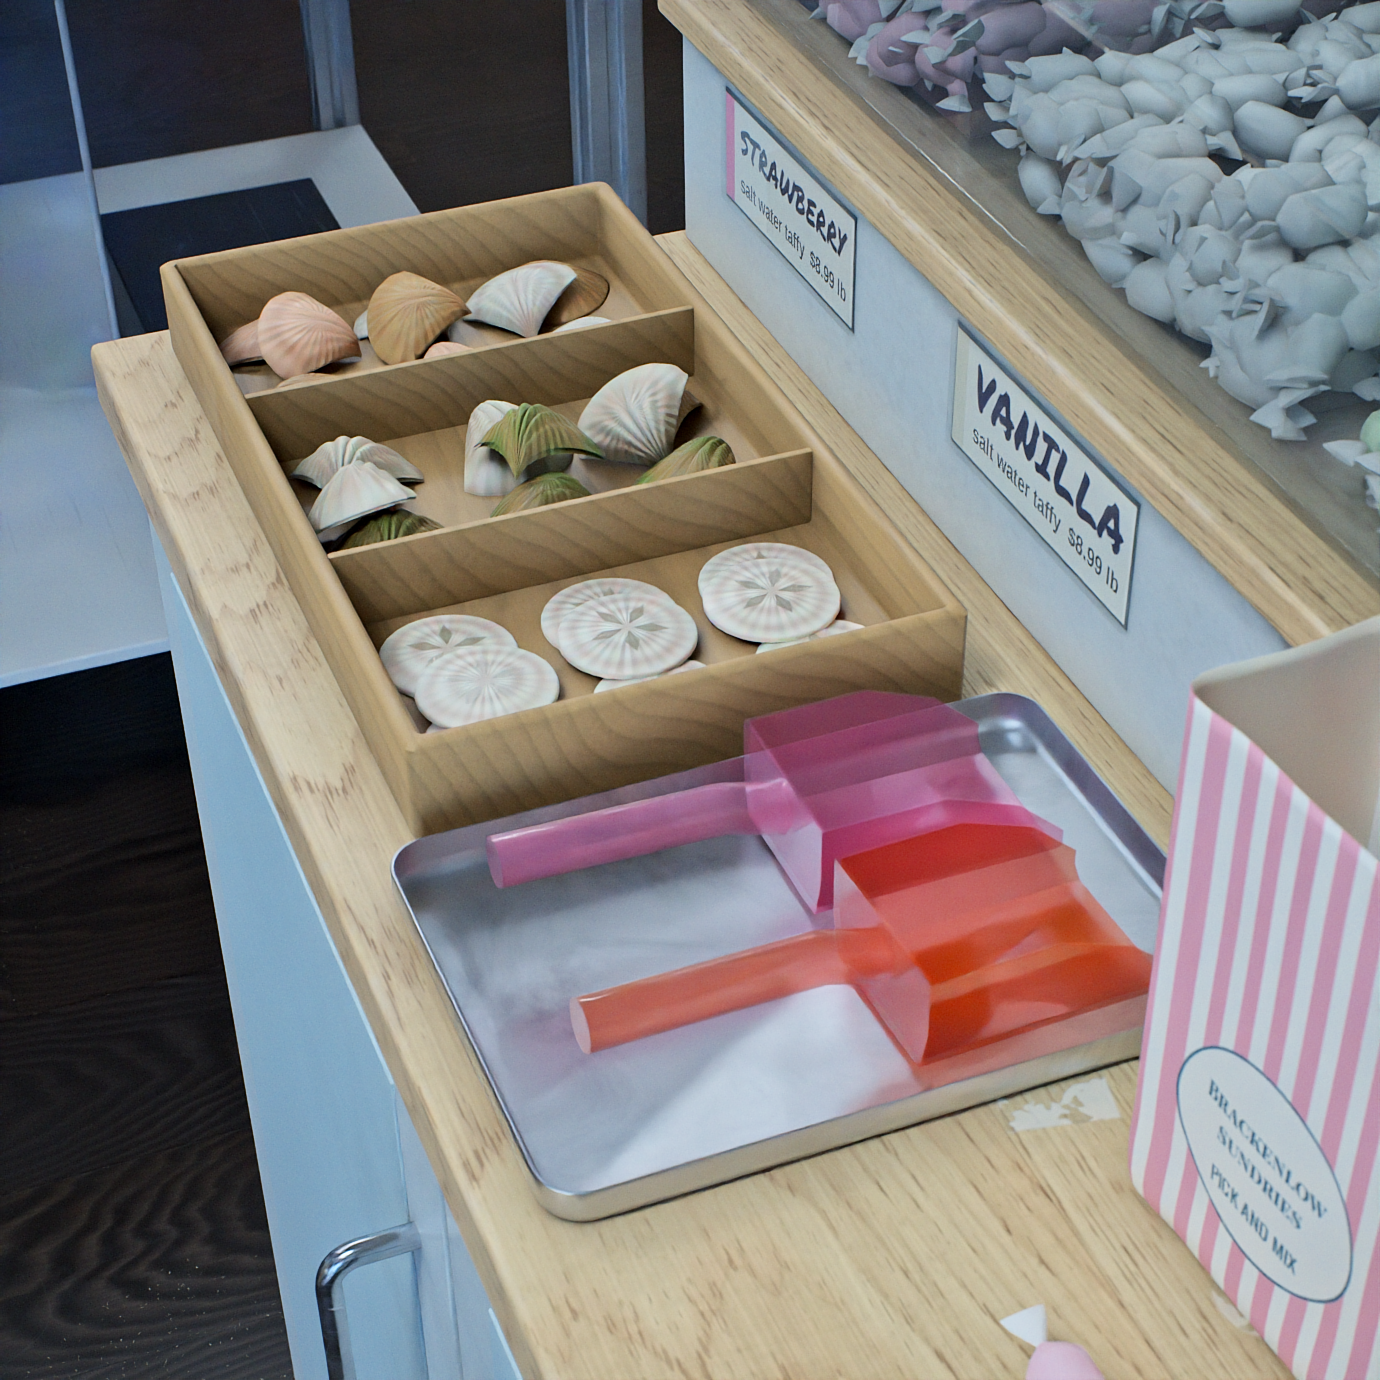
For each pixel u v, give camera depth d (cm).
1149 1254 70.9
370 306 108.8
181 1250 184.7
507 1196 72.8
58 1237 185.8
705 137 112.2
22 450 224.1
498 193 314.2
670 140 325.1
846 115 99.1
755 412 100.9
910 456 99.6
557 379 104.3
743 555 95.8
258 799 103.0
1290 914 60.8
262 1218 187.0
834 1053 76.9
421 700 88.6
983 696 88.3
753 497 96.4
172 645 119.8
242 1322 179.6
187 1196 188.7
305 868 87.2
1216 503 77.7
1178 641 82.9
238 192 234.4
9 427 227.1
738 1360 68.3
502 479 99.8
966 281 88.9
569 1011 78.4
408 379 101.8
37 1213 187.6
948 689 89.4
